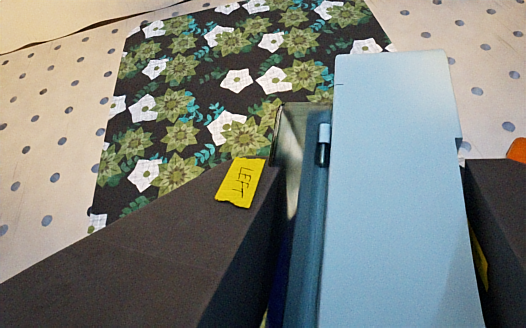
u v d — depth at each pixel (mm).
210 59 470
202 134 375
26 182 352
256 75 432
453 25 438
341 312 57
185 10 575
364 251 65
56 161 371
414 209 68
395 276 60
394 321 54
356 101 91
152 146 371
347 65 100
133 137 385
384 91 91
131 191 329
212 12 555
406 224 66
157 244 56
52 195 336
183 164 347
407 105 86
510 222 53
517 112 321
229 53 473
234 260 53
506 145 297
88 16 584
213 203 69
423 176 72
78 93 459
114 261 52
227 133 371
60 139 399
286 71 429
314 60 435
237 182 77
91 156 372
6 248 293
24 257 284
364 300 58
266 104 394
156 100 426
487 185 65
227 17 538
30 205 328
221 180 79
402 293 57
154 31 542
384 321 55
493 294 54
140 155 364
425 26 447
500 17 431
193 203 69
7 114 445
